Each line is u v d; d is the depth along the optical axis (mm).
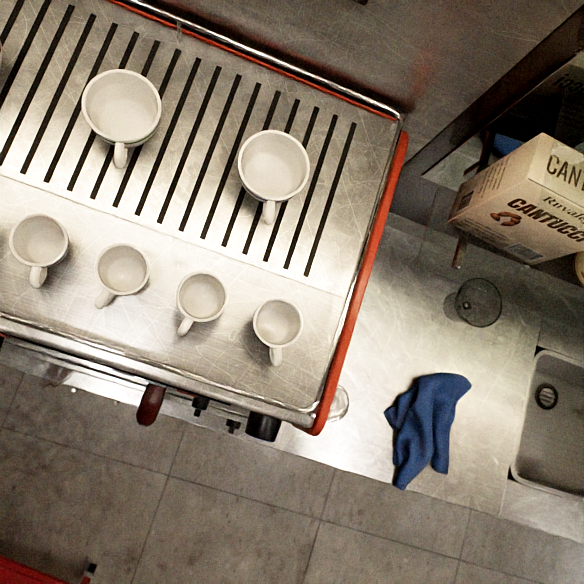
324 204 766
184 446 1981
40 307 670
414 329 1266
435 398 1233
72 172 700
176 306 704
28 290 670
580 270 850
